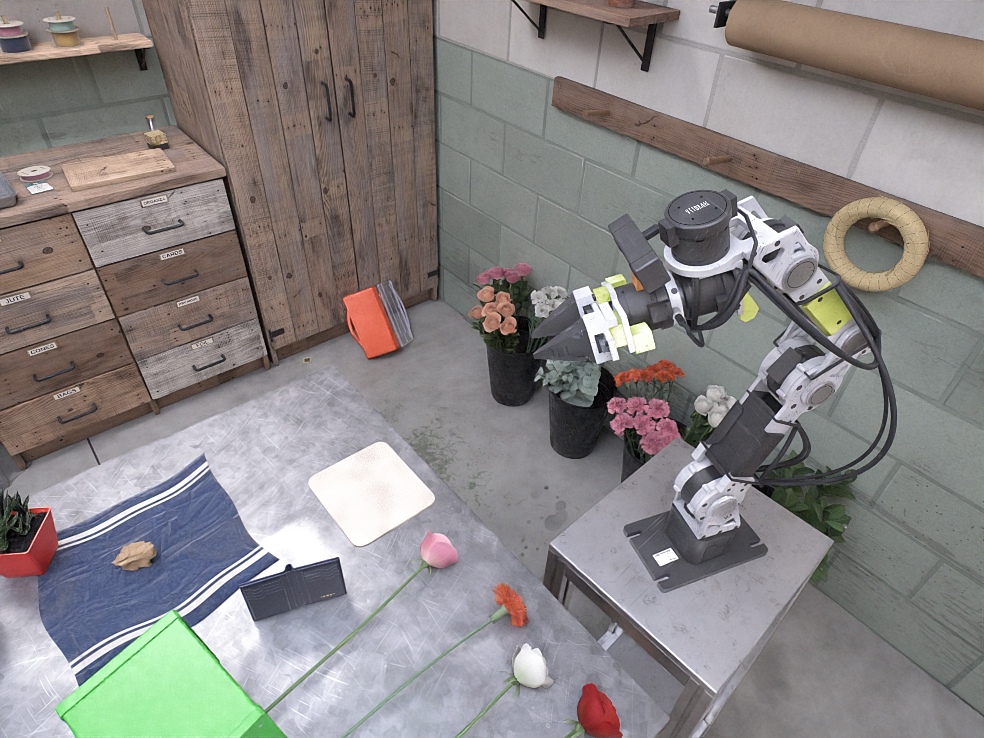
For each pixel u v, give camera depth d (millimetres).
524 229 2395
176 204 2037
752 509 1109
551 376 2071
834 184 1424
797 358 799
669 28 1613
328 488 1067
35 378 2007
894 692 1732
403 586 916
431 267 2937
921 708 1702
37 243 1838
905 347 1470
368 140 2373
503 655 864
